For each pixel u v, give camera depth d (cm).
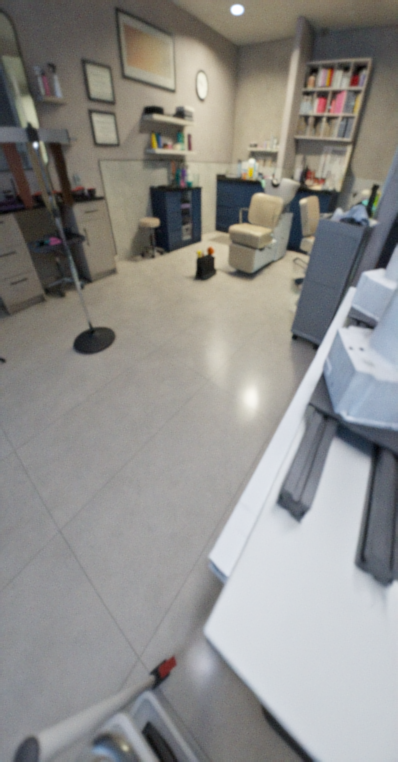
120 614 81.6
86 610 81.6
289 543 26.7
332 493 31.0
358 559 24.5
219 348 199.0
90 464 121.3
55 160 131.4
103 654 74.1
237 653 20.2
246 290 287.2
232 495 114.1
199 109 354.2
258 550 26.1
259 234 284.1
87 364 176.9
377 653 20.3
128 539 98.6
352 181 359.4
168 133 328.2
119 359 182.7
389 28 258.5
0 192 206.6
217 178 441.7
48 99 199.9
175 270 324.4
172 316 233.5
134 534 100.1
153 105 294.3
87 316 183.6
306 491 26.8
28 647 73.3
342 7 240.0
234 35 329.4
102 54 227.9
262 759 60.5
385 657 20.1
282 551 26.1
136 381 166.4
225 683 71.1
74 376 167.0
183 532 101.7
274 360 191.1
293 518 28.6
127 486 114.5
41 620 78.5
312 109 330.3
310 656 20.2
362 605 22.8
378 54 275.9
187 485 116.5
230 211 459.5
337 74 295.5
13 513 102.2
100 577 88.8
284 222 339.9
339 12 249.5
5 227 193.4
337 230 148.8
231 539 27.0
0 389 154.6
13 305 224.4
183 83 315.1
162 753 47.6
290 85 309.8
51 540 96.2
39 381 161.8
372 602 23.0
